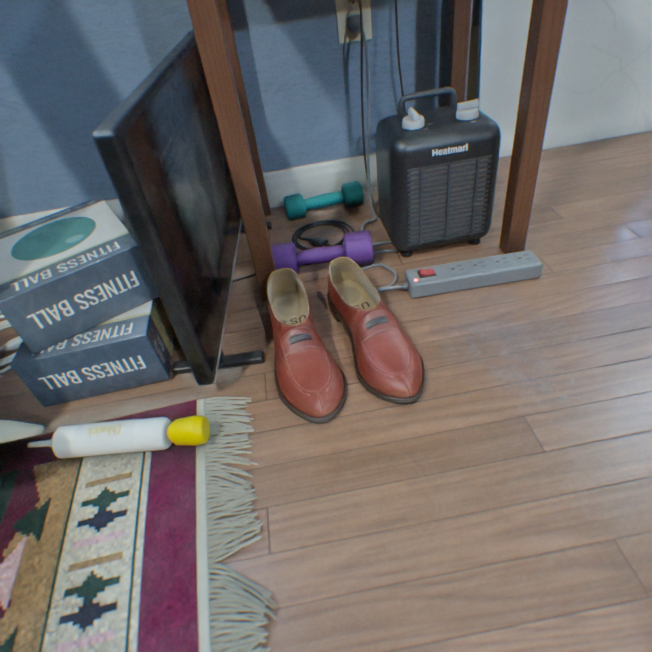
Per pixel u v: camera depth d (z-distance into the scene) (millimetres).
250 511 572
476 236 924
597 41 1131
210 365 678
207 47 620
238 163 721
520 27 1095
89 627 483
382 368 671
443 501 552
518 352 716
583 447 584
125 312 741
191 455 633
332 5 946
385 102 1078
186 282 616
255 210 773
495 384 674
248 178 738
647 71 1182
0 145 1019
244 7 927
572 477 556
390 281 890
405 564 505
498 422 626
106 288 705
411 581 491
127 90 988
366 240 887
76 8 891
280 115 1063
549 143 1246
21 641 481
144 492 598
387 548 520
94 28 914
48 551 553
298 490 585
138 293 736
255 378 740
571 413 623
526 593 471
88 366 710
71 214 820
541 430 609
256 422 674
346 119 1089
